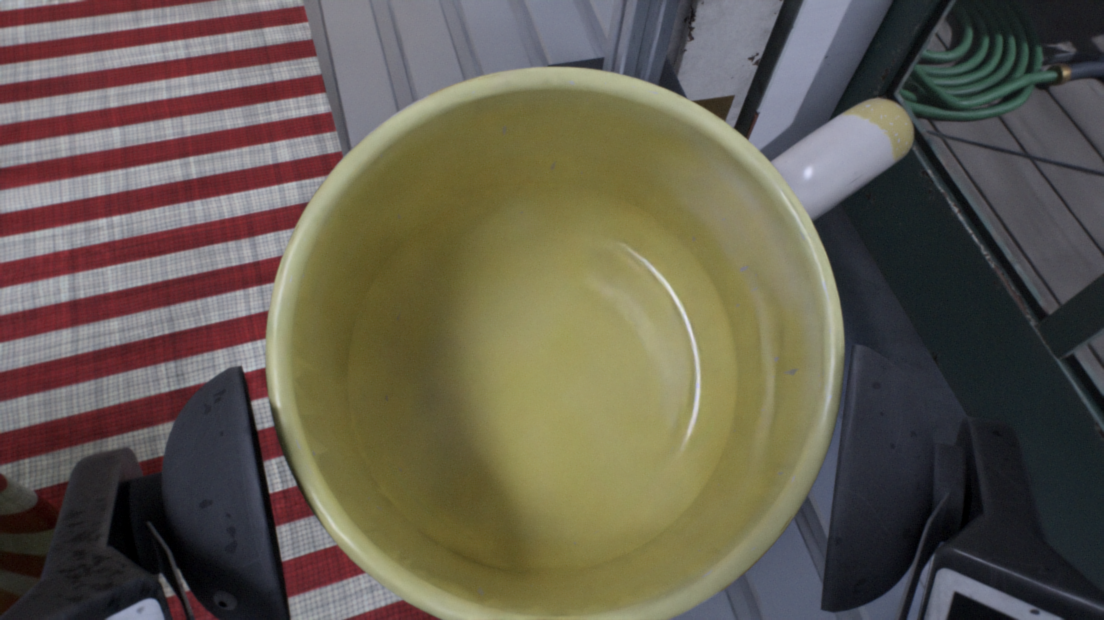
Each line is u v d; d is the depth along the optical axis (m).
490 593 0.125
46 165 0.320
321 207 0.115
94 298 0.292
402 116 0.118
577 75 0.121
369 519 0.125
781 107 1.196
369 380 0.182
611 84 0.122
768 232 0.131
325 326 0.141
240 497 0.098
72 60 0.348
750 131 1.224
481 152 0.150
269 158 0.333
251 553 0.098
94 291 0.294
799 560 0.272
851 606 0.108
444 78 0.368
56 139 0.326
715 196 0.143
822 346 0.119
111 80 0.345
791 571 0.269
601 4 0.404
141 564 0.105
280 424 0.110
